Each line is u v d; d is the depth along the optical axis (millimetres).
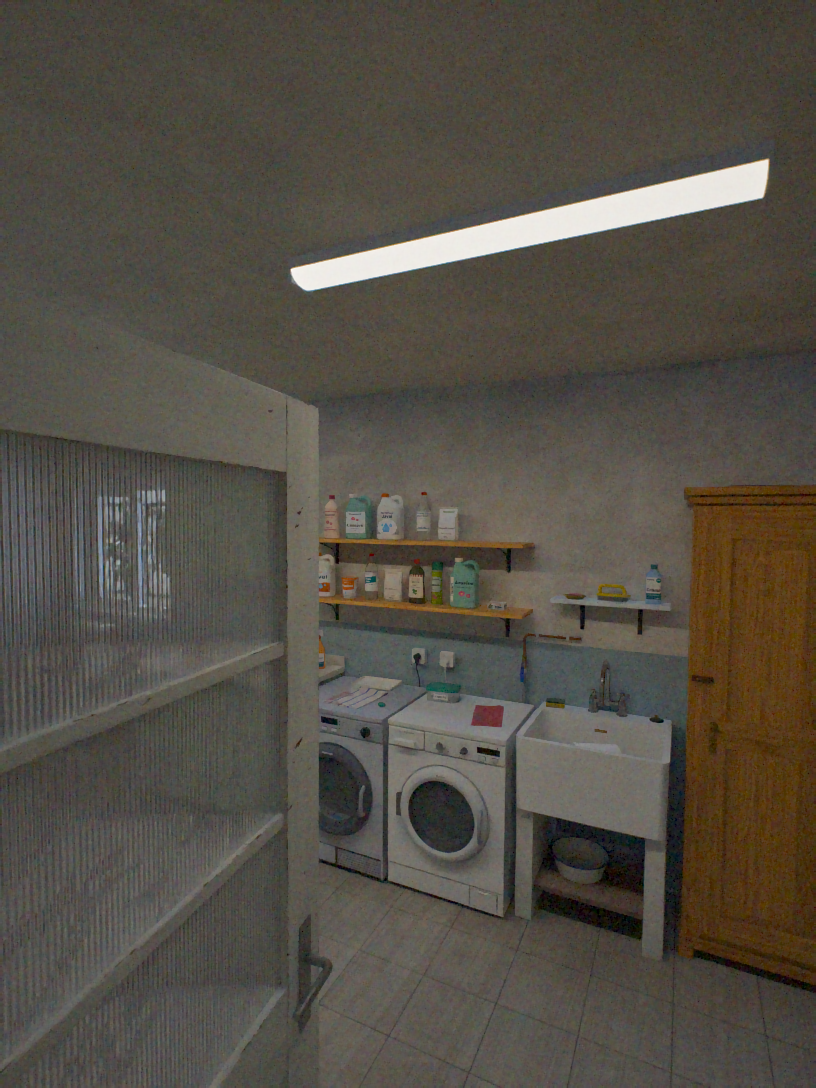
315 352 2607
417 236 1476
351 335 2361
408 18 863
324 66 956
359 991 2224
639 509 2849
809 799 2177
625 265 1695
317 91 1013
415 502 3389
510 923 2604
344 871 2979
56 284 1864
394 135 1127
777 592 2196
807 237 1520
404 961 2376
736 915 2304
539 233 1374
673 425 2767
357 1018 2104
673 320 2157
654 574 2748
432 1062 1935
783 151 1167
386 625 3508
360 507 3380
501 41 904
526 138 1133
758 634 2229
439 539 3187
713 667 2301
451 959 2389
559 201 1317
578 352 2577
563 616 3034
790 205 1367
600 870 2619
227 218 1445
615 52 923
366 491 3533
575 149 1166
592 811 2442
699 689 2345
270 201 1366
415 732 2765
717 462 2691
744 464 2643
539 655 3099
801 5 837
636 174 1244
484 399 3178
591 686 2985
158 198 1356
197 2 839
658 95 1016
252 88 1007
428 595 3376
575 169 1232
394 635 3486
